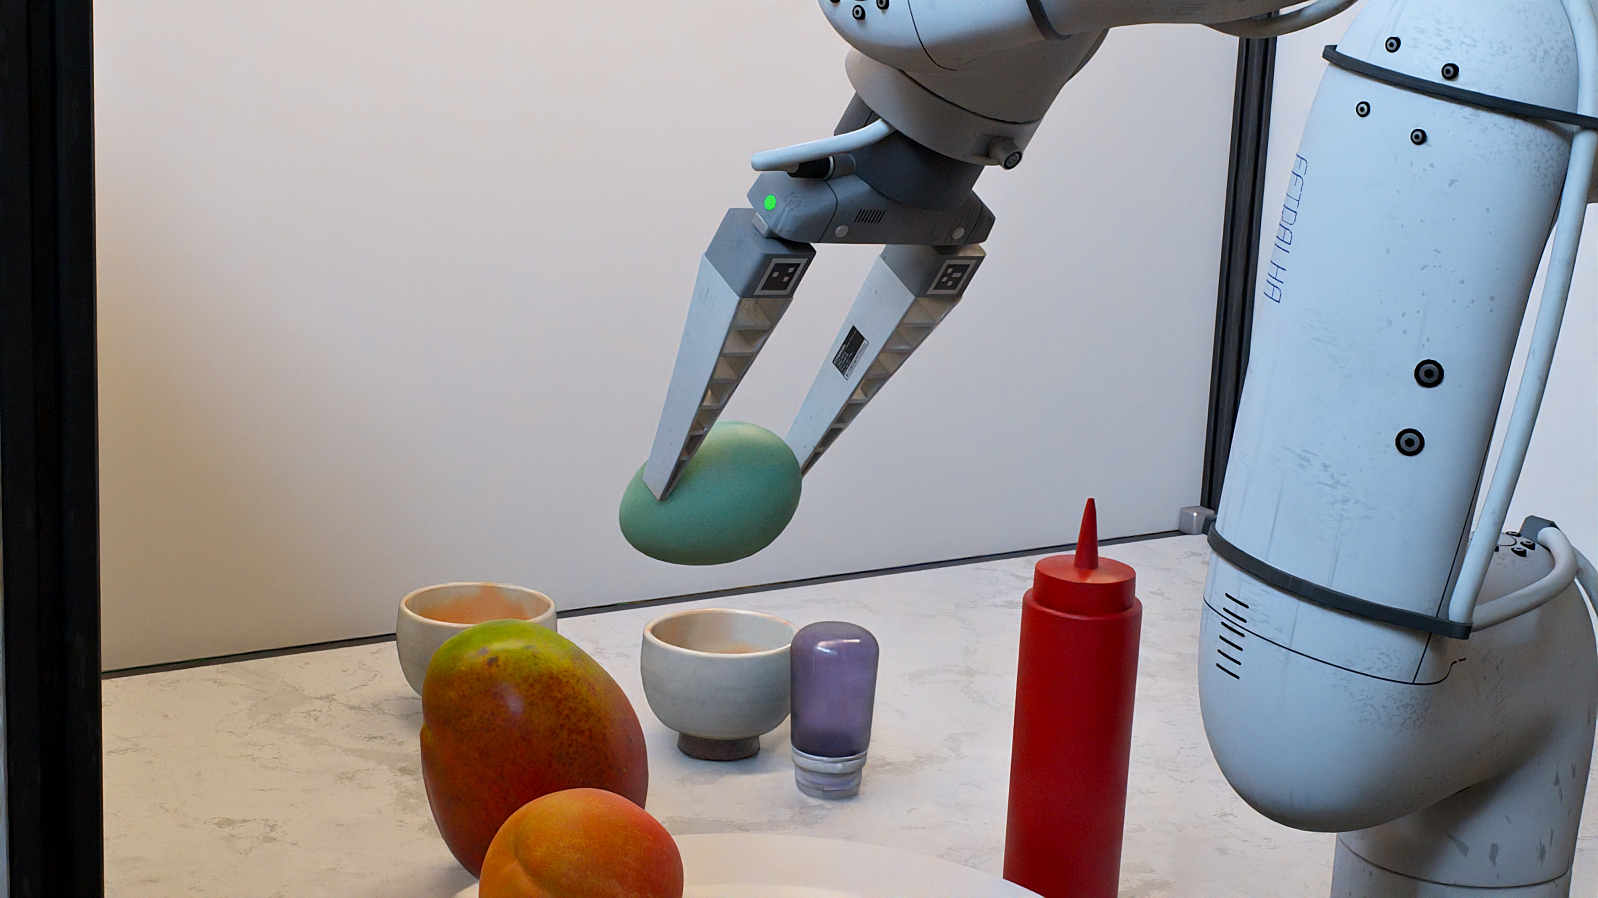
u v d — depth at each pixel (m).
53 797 0.569
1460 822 0.904
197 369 1.576
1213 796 1.468
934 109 1.006
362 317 1.624
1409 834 0.908
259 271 1.583
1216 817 1.438
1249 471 0.817
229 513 1.606
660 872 1.109
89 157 0.539
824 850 1.260
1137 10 0.904
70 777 0.566
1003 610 1.789
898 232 1.062
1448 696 0.826
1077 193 1.894
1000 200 1.860
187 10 1.526
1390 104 0.767
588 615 1.735
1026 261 1.883
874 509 1.860
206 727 1.499
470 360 1.669
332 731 1.503
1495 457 1.794
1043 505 1.940
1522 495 1.777
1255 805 0.846
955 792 1.456
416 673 1.496
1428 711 0.814
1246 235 1.960
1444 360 0.772
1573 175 0.757
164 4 1.518
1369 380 0.781
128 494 1.570
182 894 1.276
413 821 1.379
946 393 1.871
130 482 1.569
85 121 0.537
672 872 1.116
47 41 0.534
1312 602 0.804
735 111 1.731
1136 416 1.968
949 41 0.941
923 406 1.863
